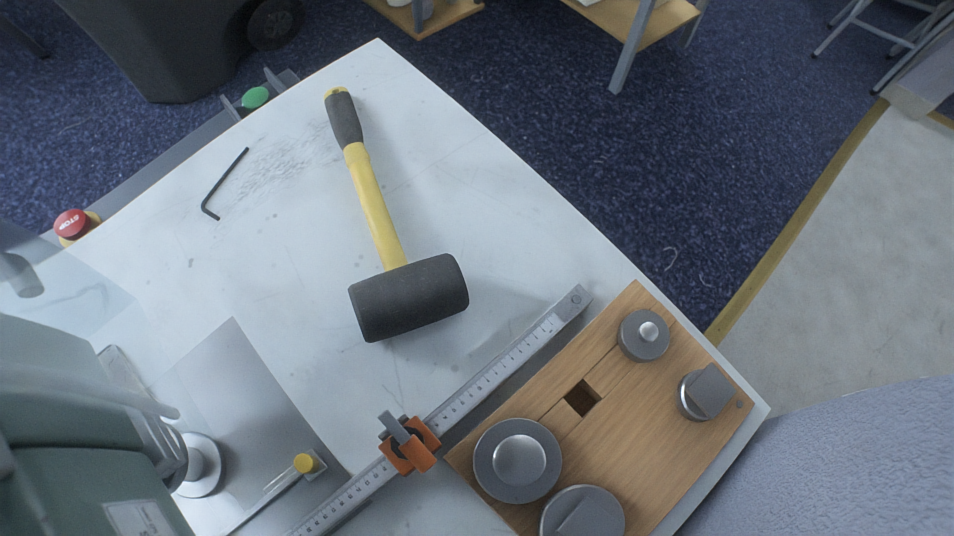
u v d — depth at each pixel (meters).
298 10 1.681
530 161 1.624
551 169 1.618
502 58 1.808
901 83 1.907
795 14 2.182
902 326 1.500
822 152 1.792
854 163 1.790
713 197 1.634
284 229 0.521
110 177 1.498
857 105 1.943
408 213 0.539
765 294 1.504
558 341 0.496
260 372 0.458
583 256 0.534
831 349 1.444
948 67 1.785
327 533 0.405
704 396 0.423
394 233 0.494
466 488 0.434
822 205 1.678
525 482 0.394
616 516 0.393
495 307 0.505
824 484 0.305
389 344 0.482
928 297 1.557
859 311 1.509
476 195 0.553
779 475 0.371
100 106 1.621
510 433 0.419
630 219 1.568
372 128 0.580
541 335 0.475
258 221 0.522
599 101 1.758
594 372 0.459
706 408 0.419
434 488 0.432
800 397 1.372
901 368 1.434
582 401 0.468
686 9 1.731
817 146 1.802
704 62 1.921
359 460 0.436
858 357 1.439
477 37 1.848
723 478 0.470
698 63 1.913
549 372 0.456
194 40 1.432
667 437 0.438
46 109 1.596
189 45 1.433
